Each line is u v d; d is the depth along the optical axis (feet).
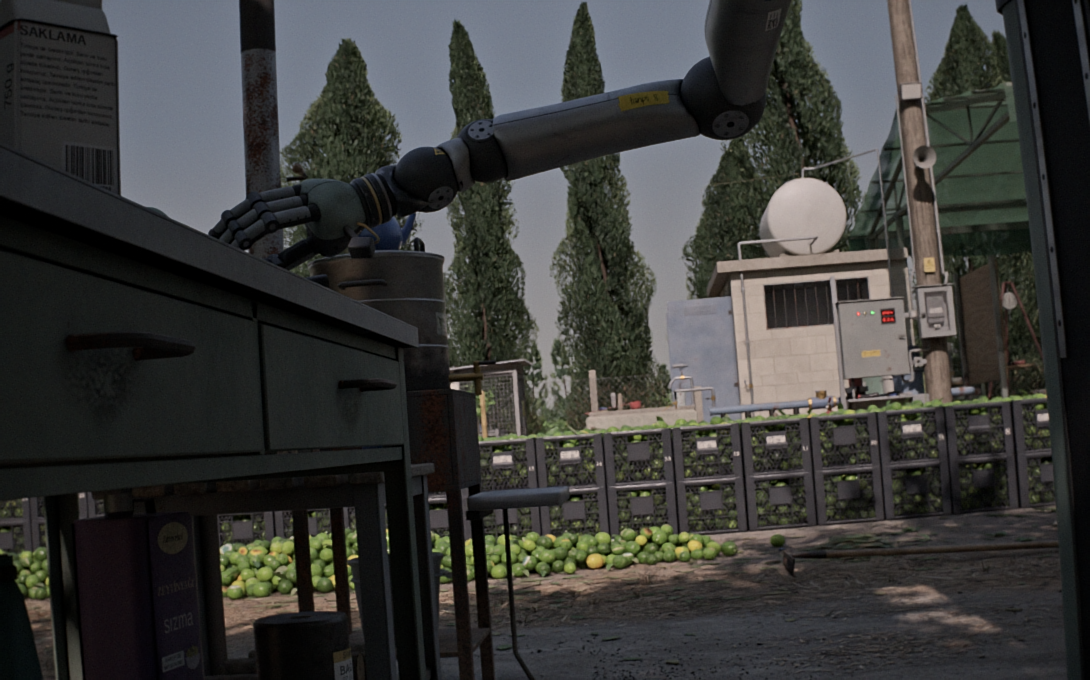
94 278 2.794
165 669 5.583
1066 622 3.451
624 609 14.071
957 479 22.875
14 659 4.558
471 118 68.071
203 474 3.437
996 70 68.523
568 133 4.959
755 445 23.218
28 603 17.957
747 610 13.303
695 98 4.896
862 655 10.207
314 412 4.611
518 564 18.277
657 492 23.249
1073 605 3.404
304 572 9.028
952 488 22.870
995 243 57.981
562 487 9.901
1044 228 3.458
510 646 11.990
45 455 2.485
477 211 67.043
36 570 19.501
